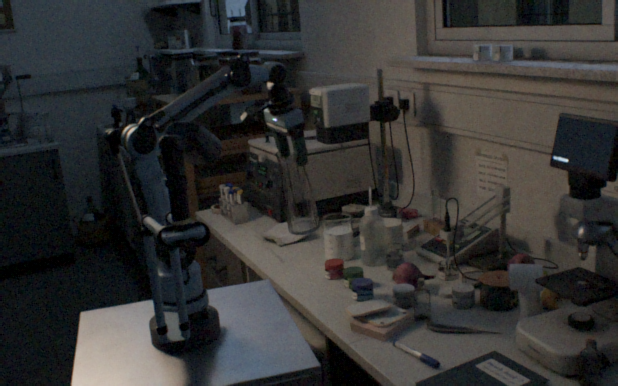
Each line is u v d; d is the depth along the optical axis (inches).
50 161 181.50
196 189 114.62
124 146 53.52
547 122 69.74
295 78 128.84
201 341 56.58
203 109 55.77
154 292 49.79
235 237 90.22
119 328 61.67
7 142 184.49
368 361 55.43
